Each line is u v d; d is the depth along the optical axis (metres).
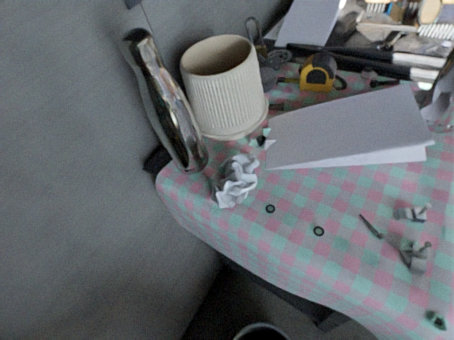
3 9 0.287
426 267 0.310
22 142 0.348
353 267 0.333
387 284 0.314
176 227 0.758
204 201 0.445
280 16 0.789
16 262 0.397
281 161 0.449
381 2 0.671
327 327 0.891
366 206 0.381
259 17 0.742
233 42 0.478
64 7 0.335
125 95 0.457
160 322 0.886
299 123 0.476
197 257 0.958
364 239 0.353
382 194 0.387
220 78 0.402
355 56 0.598
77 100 0.390
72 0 0.339
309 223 0.383
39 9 0.314
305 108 0.490
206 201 0.443
